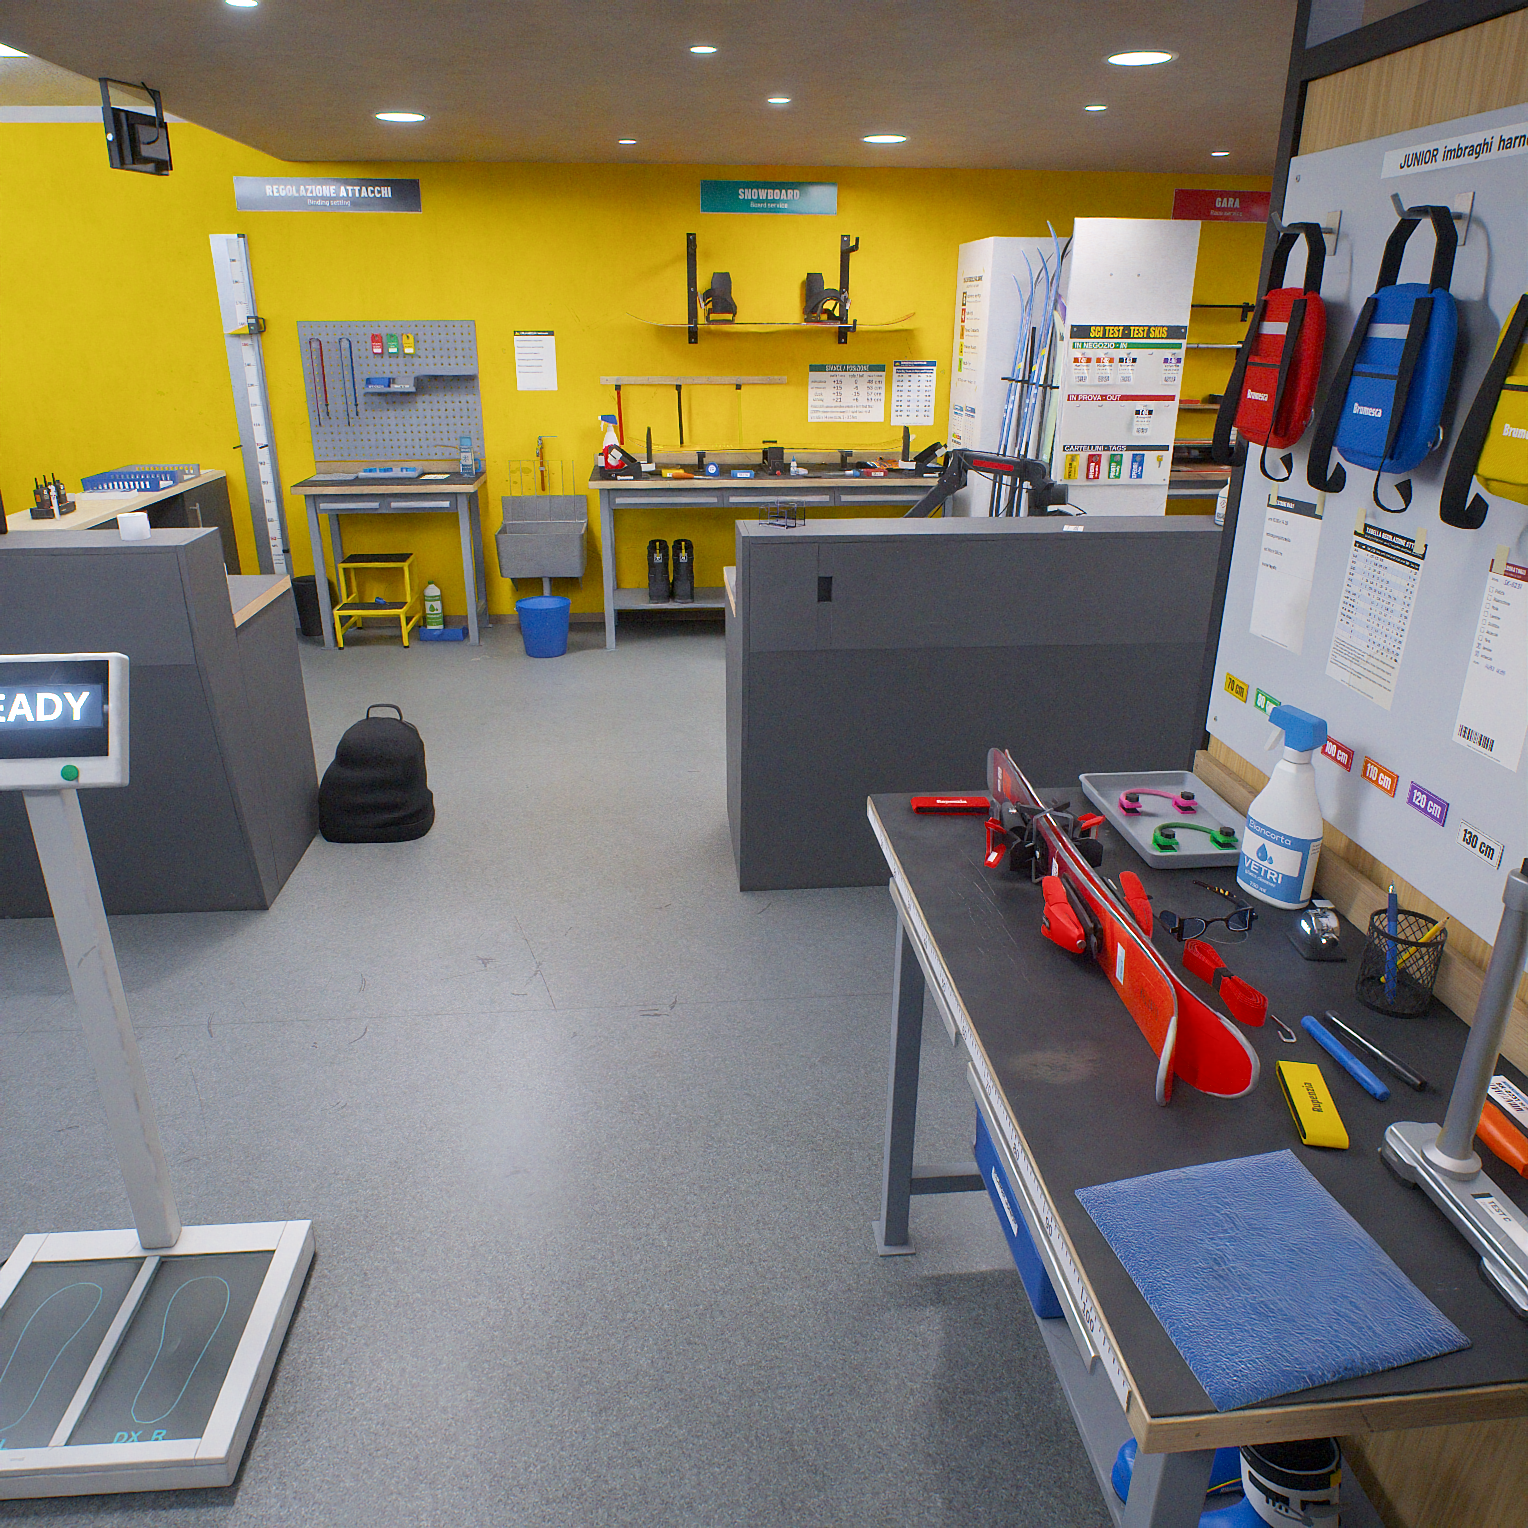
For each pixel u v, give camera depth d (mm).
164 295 5667
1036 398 5056
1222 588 1845
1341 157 1460
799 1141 2413
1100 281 4360
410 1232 2166
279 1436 1763
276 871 3421
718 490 5682
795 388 6110
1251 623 1730
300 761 3678
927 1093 2564
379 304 5775
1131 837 1689
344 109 4129
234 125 4455
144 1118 1931
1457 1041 1242
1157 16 2812
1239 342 6224
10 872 3197
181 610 2865
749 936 3211
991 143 4935
